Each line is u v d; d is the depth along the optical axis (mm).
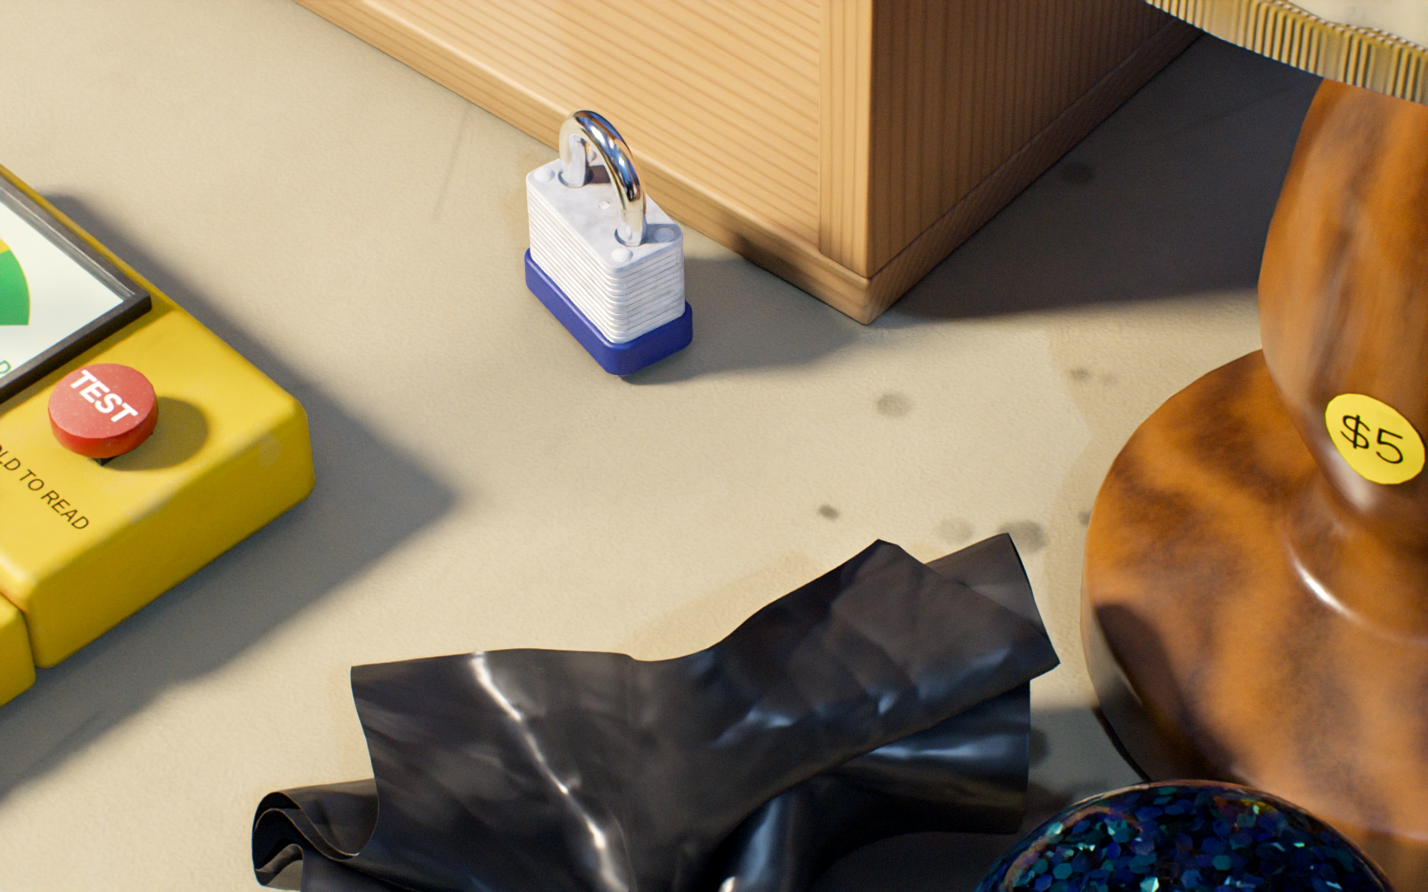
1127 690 829
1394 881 807
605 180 922
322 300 949
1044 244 958
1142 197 969
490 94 988
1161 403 920
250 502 881
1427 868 802
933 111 912
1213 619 829
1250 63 1003
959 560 816
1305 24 593
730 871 787
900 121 901
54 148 989
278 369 933
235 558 891
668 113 970
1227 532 843
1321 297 759
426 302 948
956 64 910
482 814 799
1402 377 753
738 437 915
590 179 923
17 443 871
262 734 856
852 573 794
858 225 916
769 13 996
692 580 884
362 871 818
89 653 873
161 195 976
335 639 874
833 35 881
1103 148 982
